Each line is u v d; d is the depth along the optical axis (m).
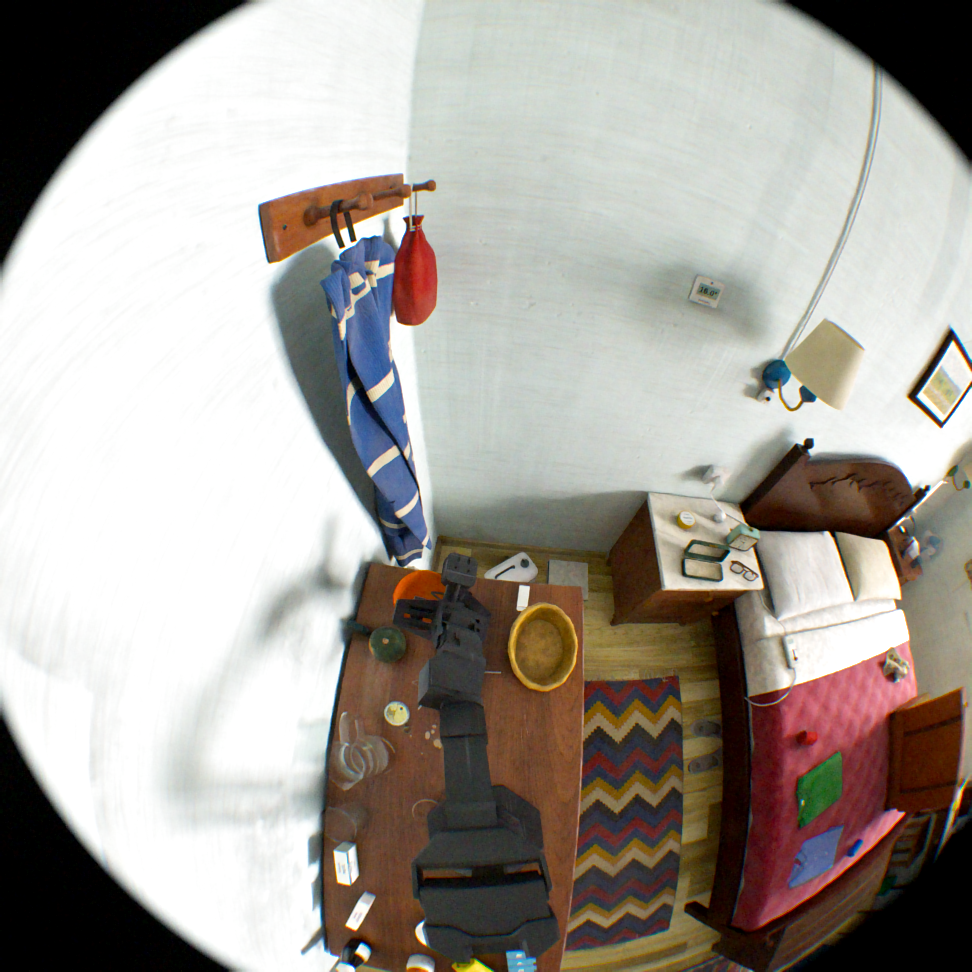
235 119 0.091
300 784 0.344
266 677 0.327
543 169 0.476
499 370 0.902
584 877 0.761
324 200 0.276
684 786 1.037
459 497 1.398
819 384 0.564
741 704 0.994
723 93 0.243
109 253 0.064
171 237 0.116
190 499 0.219
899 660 0.819
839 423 0.882
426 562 1.437
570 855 0.379
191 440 0.213
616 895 0.682
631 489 1.284
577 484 1.281
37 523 0.052
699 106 0.291
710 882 0.652
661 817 0.943
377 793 0.426
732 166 0.386
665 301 0.692
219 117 0.074
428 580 0.681
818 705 0.813
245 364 0.270
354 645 0.600
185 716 0.170
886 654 0.903
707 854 0.776
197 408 0.214
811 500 1.162
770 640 0.994
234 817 0.171
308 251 0.315
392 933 0.205
